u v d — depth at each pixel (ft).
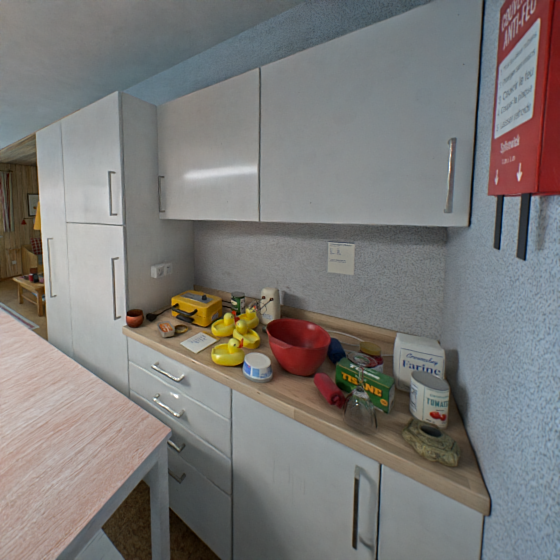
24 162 16.806
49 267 5.618
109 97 4.013
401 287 3.362
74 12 4.000
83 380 3.269
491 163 1.341
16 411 2.787
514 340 1.426
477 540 1.731
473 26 2.116
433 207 2.342
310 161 2.974
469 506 1.675
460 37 2.166
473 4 2.108
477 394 1.922
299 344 3.204
